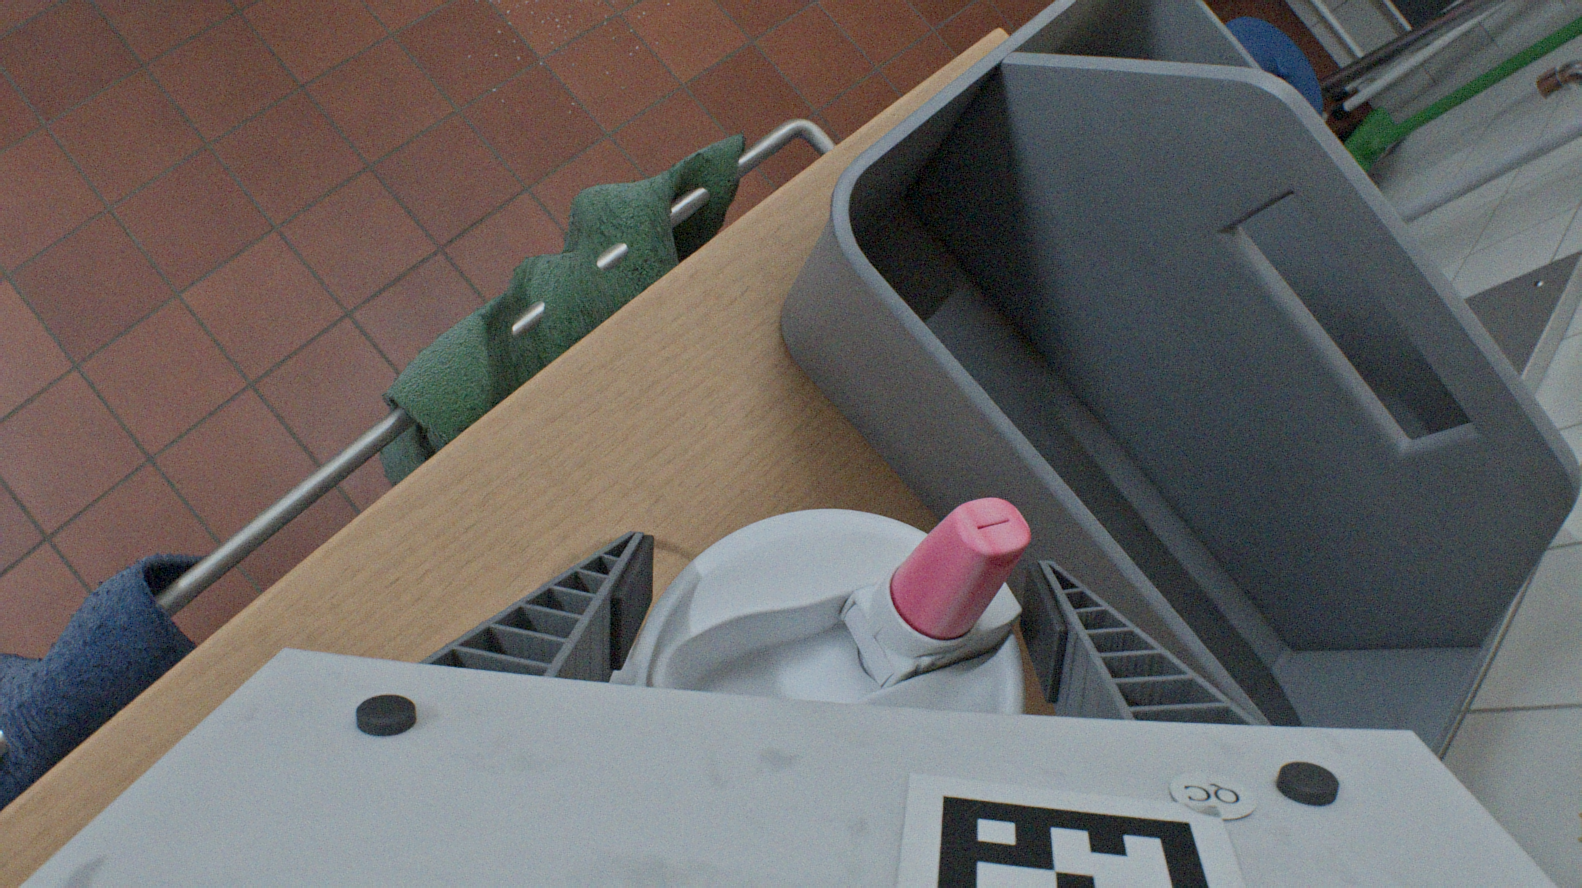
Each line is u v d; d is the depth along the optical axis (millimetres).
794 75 1642
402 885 81
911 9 1756
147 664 439
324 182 1355
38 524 1142
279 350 1286
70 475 1167
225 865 80
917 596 183
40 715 412
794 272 516
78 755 365
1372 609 492
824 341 462
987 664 199
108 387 1205
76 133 1258
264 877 80
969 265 541
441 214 1399
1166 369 490
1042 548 445
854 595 197
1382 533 457
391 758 98
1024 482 417
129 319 1231
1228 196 403
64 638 425
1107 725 112
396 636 416
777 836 91
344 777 94
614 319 480
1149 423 523
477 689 113
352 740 101
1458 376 379
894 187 492
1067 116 434
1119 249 462
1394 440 424
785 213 523
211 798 89
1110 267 473
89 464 1178
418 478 434
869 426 489
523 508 446
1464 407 385
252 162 1329
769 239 516
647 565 207
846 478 499
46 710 413
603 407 468
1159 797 99
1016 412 536
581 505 454
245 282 1291
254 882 79
